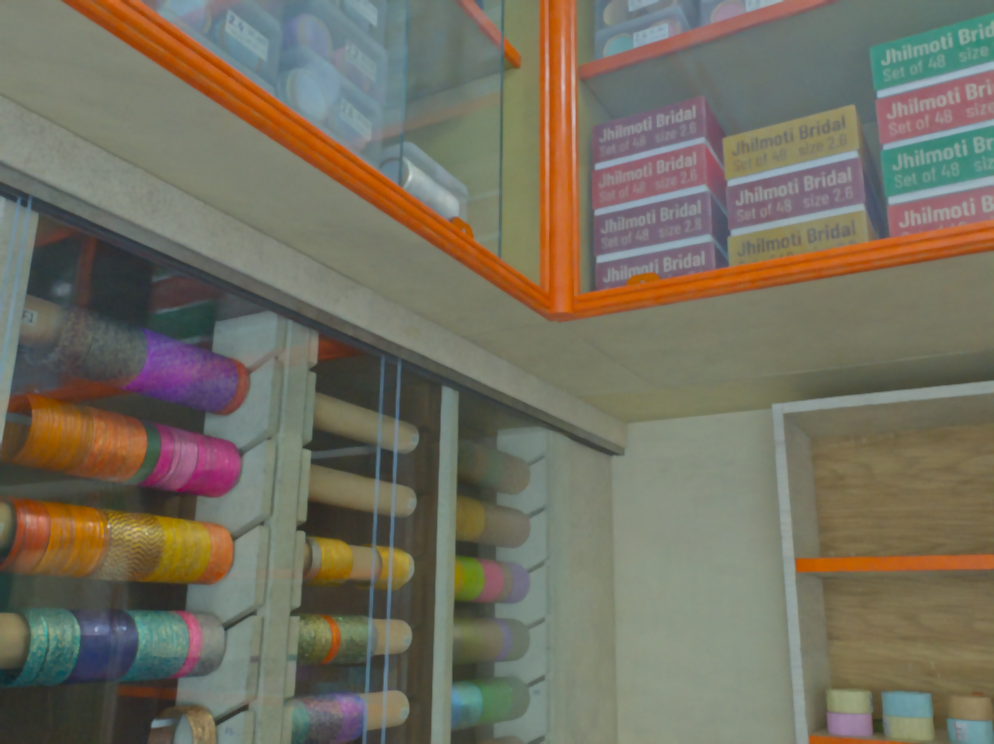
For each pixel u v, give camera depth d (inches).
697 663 67.72
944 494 61.69
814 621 60.05
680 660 68.41
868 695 54.98
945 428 62.64
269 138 31.48
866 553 63.27
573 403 66.04
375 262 42.25
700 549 69.68
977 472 61.00
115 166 32.61
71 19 25.36
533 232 51.38
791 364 57.69
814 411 58.75
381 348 46.12
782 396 65.75
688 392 65.02
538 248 50.94
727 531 68.97
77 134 31.41
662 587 70.47
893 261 41.46
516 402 58.59
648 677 69.33
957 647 59.13
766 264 44.47
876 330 50.84
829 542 64.67
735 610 67.25
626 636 70.98
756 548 67.57
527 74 54.43
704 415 72.07
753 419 70.04
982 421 60.86
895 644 60.99
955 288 44.39
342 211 37.03
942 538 61.10
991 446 60.95
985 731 51.09
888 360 56.51
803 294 45.50
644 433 74.35
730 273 45.35
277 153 32.49
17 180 29.40
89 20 25.39
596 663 67.58
